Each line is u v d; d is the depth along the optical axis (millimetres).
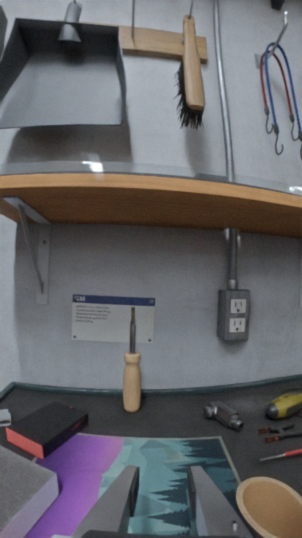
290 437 279
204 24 553
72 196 327
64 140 497
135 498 109
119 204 366
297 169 561
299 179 560
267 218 402
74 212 409
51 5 504
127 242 505
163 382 502
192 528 161
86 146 502
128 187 298
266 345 532
